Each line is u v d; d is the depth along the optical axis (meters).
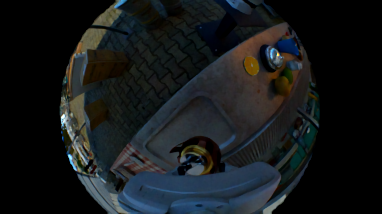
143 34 0.710
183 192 0.064
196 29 0.705
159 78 0.952
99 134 1.519
